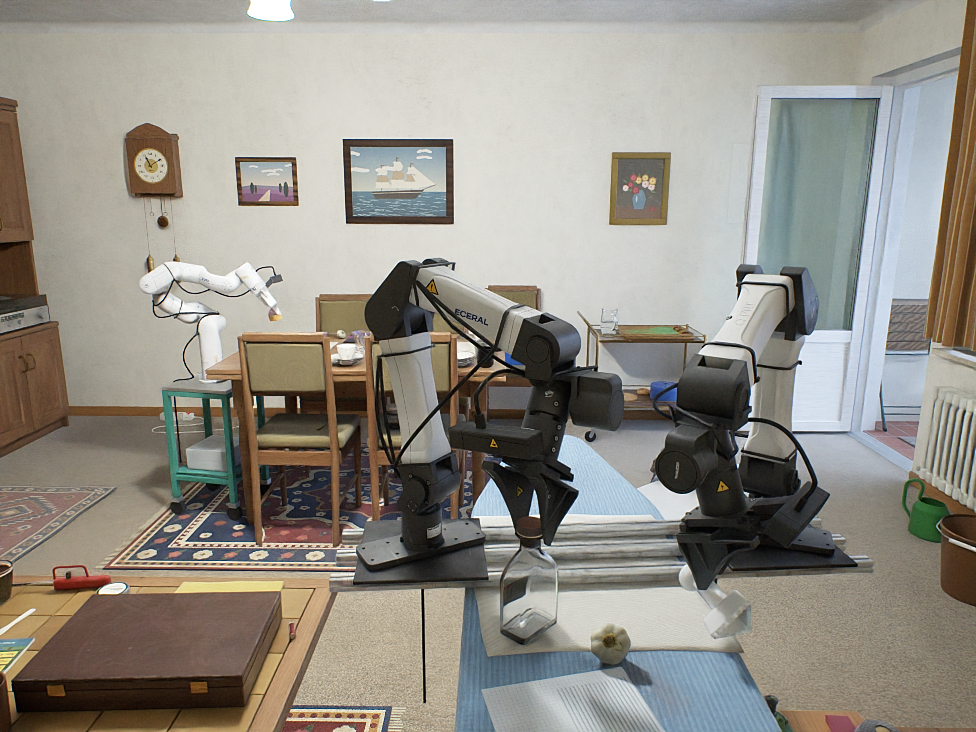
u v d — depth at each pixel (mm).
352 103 4391
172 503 3275
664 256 4576
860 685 2126
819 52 4286
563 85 4350
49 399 4408
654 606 969
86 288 4679
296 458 2931
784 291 923
